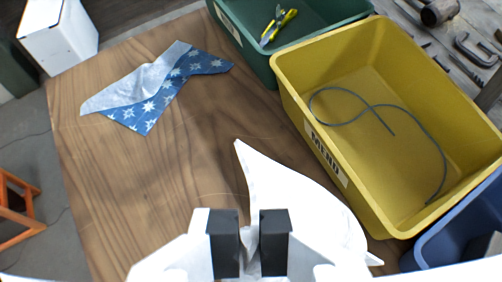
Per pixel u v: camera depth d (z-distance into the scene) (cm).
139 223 50.8
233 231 8.8
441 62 85.6
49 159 141.8
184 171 56.4
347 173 43.4
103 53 69.6
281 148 60.1
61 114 60.3
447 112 56.7
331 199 21.1
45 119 153.4
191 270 7.8
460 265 6.5
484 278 5.9
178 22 75.8
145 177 55.1
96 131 59.0
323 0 74.0
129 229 50.1
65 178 53.3
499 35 92.9
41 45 134.1
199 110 63.1
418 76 59.5
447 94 54.9
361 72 70.2
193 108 63.2
